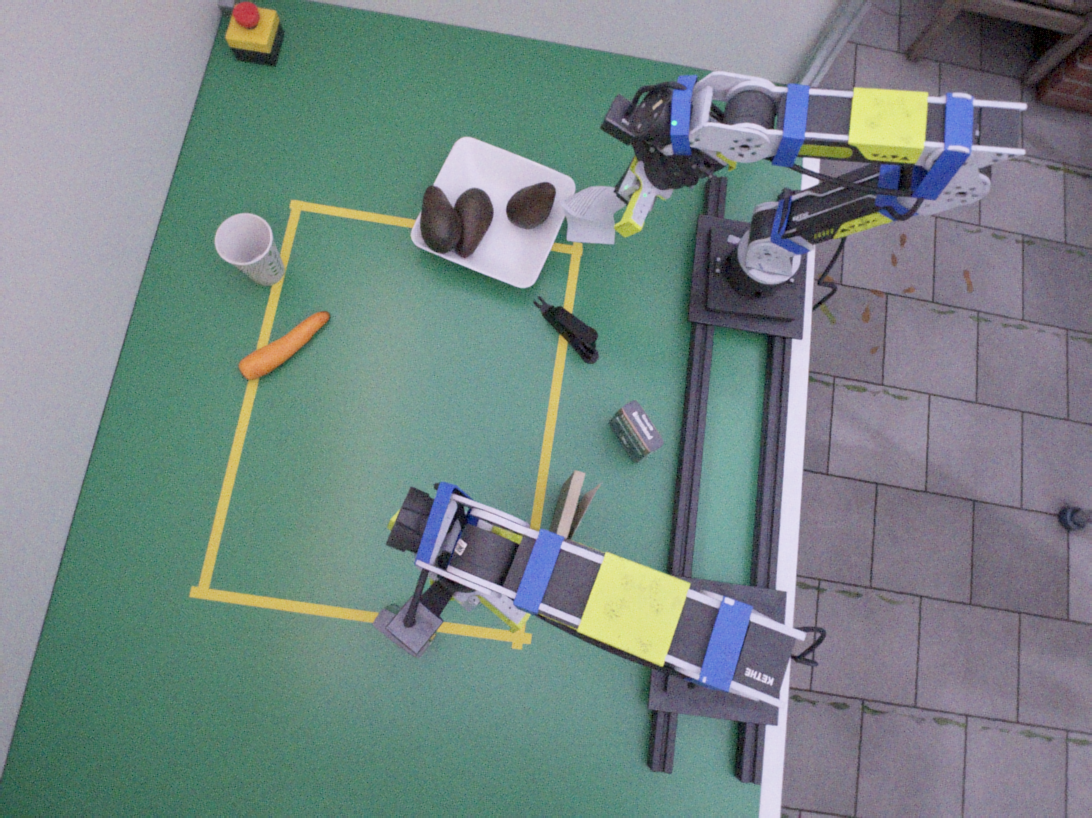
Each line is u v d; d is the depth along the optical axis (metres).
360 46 1.194
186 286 1.079
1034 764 1.876
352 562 1.009
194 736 0.943
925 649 1.922
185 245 1.093
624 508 1.056
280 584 0.995
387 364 1.077
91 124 0.900
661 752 0.961
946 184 0.744
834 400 2.060
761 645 0.550
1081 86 2.247
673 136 0.767
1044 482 2.056
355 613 0.994
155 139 1.051
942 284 2.172
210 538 1.001
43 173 0.828
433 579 0.753
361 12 1.209
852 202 0.849
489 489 1.047
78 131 0.877
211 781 0.933
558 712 0.986
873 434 2.047
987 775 1.861
